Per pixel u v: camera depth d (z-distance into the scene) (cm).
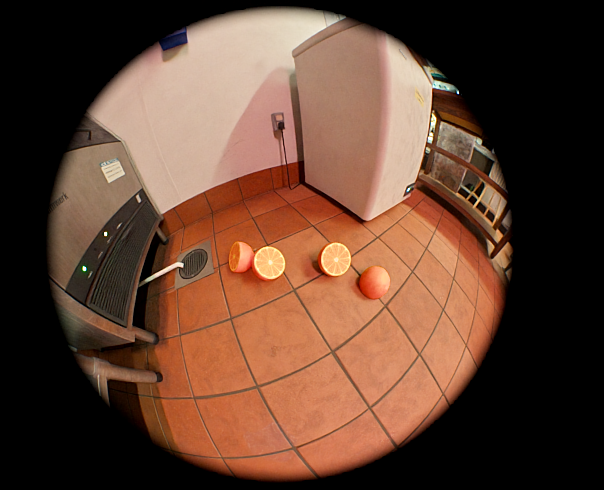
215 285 42.2
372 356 21.4
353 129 32.1
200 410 14.0
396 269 36.2
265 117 51.7
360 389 16.3
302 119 50.3
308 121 47.9
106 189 17.7
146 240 40.1
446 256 32.0
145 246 38.4
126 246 27.3
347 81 19.9
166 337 28.7
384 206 48.4
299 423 12.9
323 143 48.9
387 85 12.2
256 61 26.2
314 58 19.3
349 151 39.5
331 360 23.6
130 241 30.5
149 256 57.8
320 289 37.5
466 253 27.6
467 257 26.1
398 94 13.5
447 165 62.4
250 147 60.7
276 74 34.5
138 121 22.5
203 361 25.0
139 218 38.4
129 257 28.3
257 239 54.7
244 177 70.5
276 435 10.6
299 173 83.6
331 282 38.4
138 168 36.7
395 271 35.8
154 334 27.1
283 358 25.8
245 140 57.0
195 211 69.0
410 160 36.3
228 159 60.2
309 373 22.3
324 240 49.9
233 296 39.0
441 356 11.4
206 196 67.1
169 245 61.2
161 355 23.9
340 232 51.6
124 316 17.4
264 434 10.9
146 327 29.8
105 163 15.1
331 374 21.1
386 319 26.8
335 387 18.5
